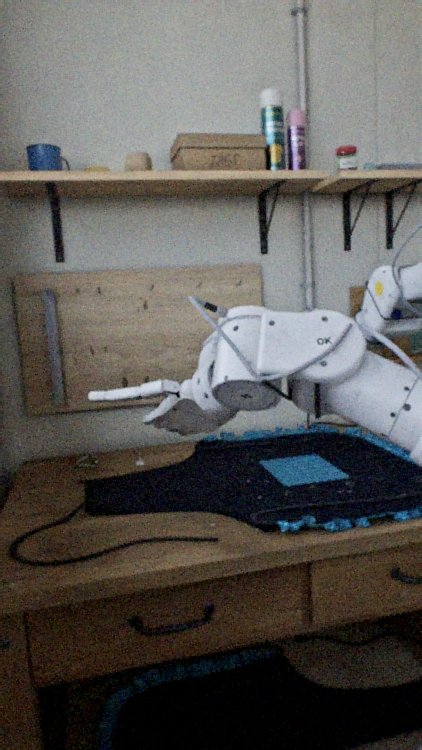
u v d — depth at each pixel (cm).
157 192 151.0
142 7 148.3
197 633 93.3
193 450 154.8
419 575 102.4
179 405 67.1
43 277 149.6
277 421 172.8
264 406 59.5
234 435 163.8
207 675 144.2
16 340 151.6
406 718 125.4
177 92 153.2
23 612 85.9
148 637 91.3
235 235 162.1
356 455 141.1
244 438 163.4
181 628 87.5
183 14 150.9
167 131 153.9
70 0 144.0
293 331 54.6
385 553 100.0
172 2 149.9
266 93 146.2
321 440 157.3
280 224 164.9
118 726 128.6
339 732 122.6
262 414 171.3
